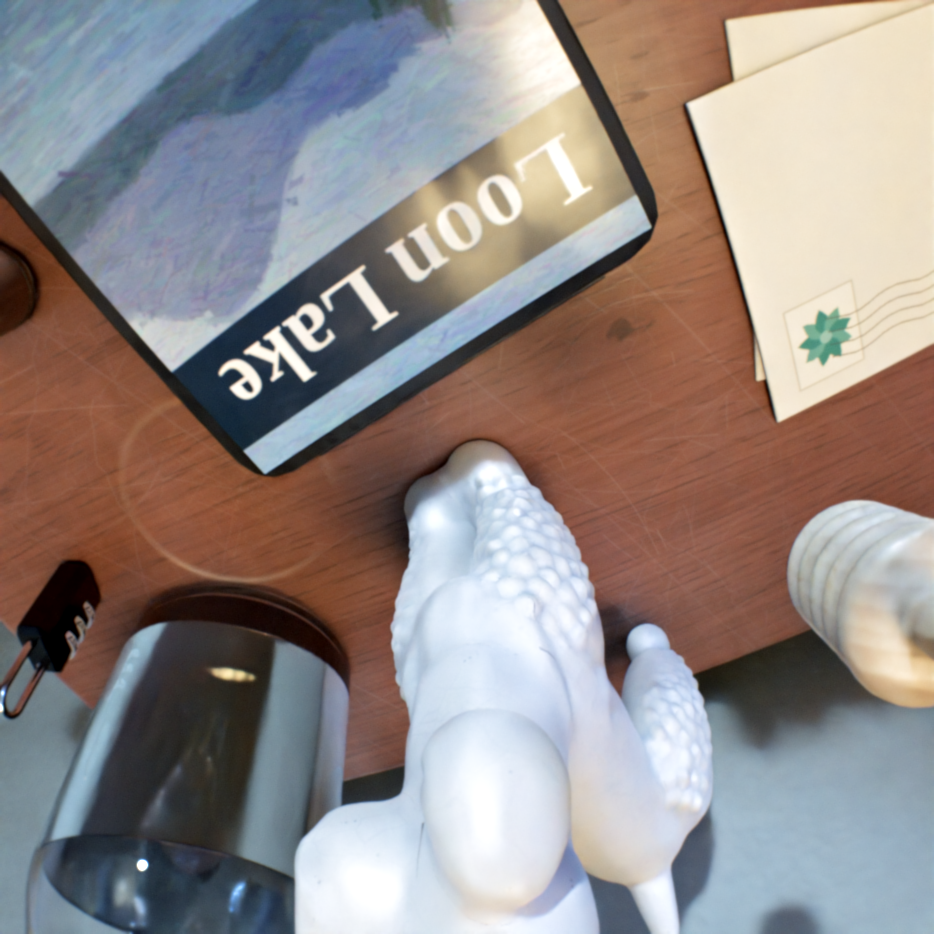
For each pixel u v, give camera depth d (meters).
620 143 0.132
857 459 0.202
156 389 0.170
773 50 0.133
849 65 0.133
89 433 0.175
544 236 0.141
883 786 0.208
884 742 0.222
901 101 0.138
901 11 0.126
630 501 0.203
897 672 0.054
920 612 0.052
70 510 0.189
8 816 0.379
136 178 0.127
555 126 0.129
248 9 0.111
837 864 0.193
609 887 0.223
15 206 0.126
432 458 0.189
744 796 0.232
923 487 0.212
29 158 0.121
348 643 0.228
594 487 0.199
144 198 0.129
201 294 0.142
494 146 0.130
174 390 0.154
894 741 0.220
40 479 0.182
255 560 0.204
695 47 0.134
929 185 0.150
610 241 0.143
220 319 0.146
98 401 0.170
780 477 0.203
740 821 0.224
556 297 0.150
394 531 0.202
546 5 0.116
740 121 0.141
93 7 0.107
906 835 0.189
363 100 0.123
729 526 0.212
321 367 0.154
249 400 0.157
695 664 0.251
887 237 0.158
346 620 0.221
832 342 0.174
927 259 0.162
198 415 0.159
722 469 0.199
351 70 0.120
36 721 0.470
